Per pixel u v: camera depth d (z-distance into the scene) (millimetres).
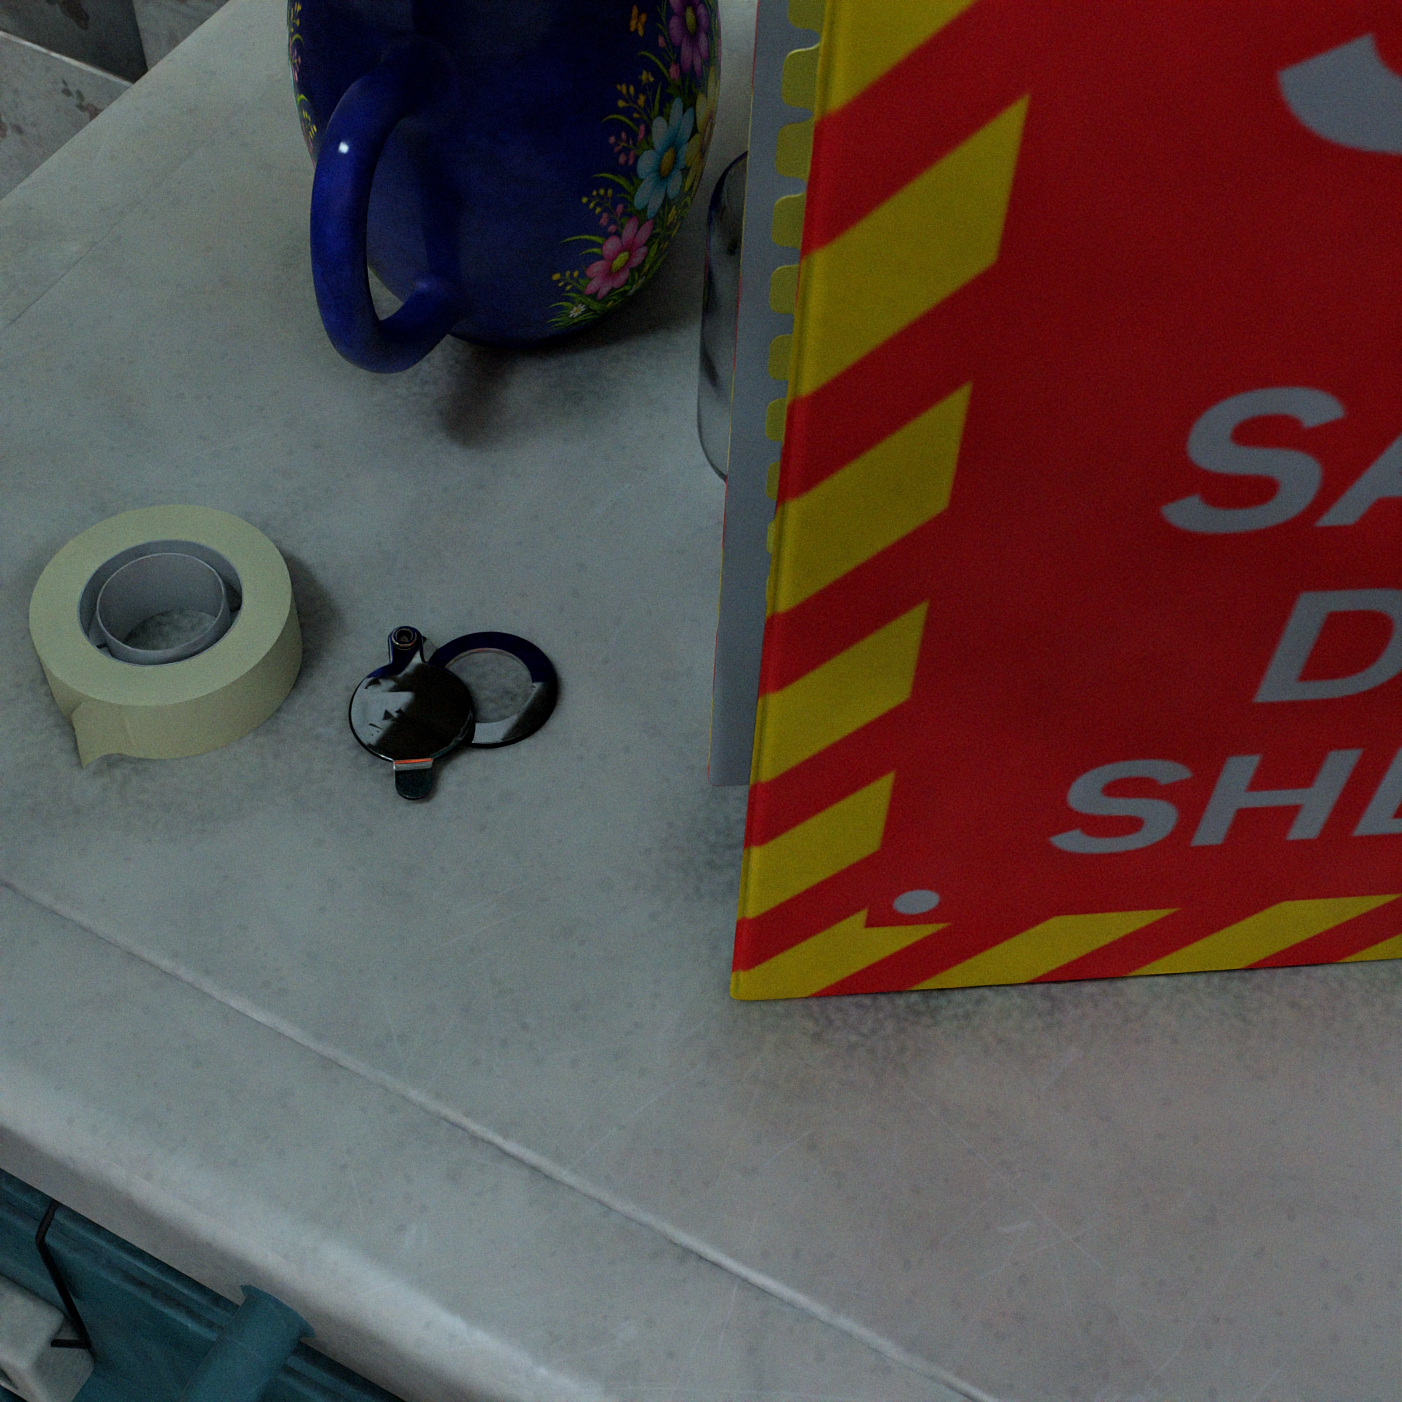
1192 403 270
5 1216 437
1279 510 290
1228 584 303
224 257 518
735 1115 385
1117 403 268
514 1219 374
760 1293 368
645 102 436
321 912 408
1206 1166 383
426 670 437
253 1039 393
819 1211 375
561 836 421
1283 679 324
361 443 483
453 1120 384
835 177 233
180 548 440
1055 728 329
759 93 286
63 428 482
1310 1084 394
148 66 959
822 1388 358
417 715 430
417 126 428
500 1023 395
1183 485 283
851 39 218
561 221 447
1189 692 325
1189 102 229
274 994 396
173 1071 389
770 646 307
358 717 428
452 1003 397
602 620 454
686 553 467
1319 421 275
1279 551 297
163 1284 421
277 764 428
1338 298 257
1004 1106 389
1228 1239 375
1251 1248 374
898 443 271
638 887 414
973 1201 377
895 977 394
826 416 265
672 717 439
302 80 445
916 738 328
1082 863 366
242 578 432
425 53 415
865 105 225
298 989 397
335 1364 409
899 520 284
